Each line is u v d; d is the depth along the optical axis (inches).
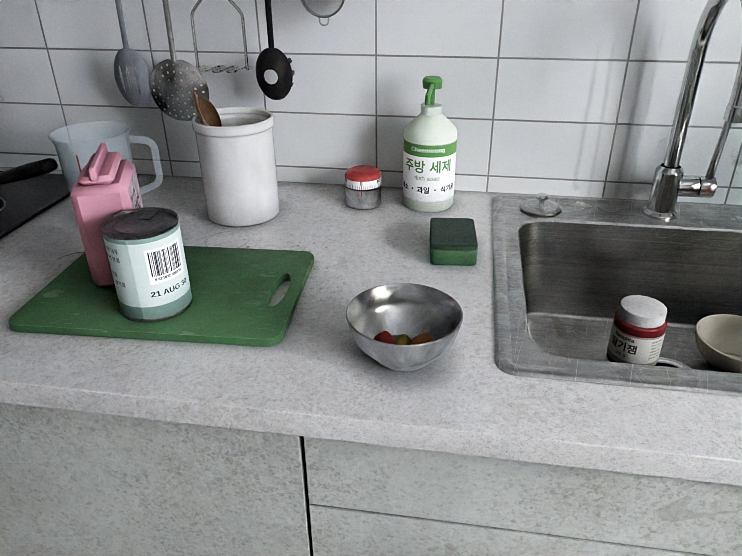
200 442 27.19
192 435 27.06
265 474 27.52
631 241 38.41
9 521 32.48
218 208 37.82
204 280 31.45
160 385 24.78
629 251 38.70
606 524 25.64
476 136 41.45
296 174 44.90
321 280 32.24
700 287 38.94
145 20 41.27
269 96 39.68
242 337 26.96
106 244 26.72
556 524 26.10
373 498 27.14
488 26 38.05
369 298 27.11
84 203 28.28
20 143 47.35
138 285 27.11
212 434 26.83
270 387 24.62
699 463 21.36
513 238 36.32
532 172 42.02
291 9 39.43
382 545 28.58
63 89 44.62
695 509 24.46
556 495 25.30
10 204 41.12
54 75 44.21
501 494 25.78
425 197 39.43
